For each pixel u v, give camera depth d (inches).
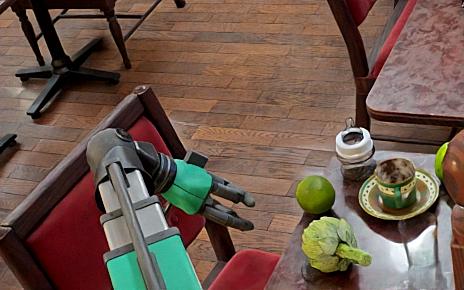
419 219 61.17
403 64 77.01
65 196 64.68
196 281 38.40
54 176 63.91
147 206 43.78
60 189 64.09
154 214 43.15
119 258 40.65
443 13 82.34
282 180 108.35
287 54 131.70
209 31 142.90
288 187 107.03
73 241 63.63
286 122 117.89
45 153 125.24
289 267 60.37
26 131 131.22
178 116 125.00
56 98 137.00
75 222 63.86
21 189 119.47
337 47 130.10
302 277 59.32
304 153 111.65
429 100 71.95
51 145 126.55
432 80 74.10
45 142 127.56
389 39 98.97
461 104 70.54
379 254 59.38
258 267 74.14
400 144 108.68
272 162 111.67
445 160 31.32
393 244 59.82
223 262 79.35
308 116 117.84
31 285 61.41
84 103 133.86
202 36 142.09
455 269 33.43
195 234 74.00
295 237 62.63
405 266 57.94
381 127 112.30
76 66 138.39
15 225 60.87
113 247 41.87
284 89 124.35
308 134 114.69
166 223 42.60
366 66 97.63
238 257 75.92
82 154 65.85
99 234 65.44
